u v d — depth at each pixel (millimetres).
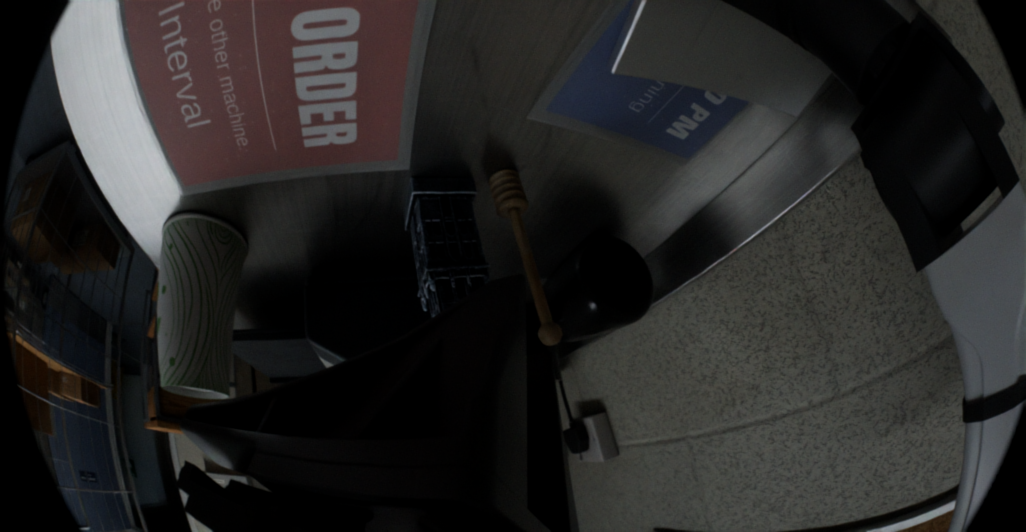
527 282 405
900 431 129
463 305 107
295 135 141
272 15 83
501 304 102
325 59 113
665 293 411
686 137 228
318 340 230
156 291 1045
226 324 159
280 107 123
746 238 304
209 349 137
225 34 77
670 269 402
